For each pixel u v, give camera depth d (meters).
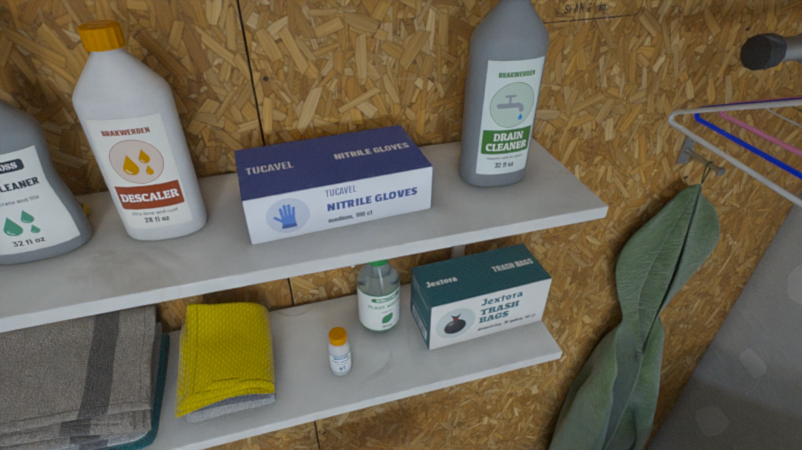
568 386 1.398
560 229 1.000
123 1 0.567
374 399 0.751
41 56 0.577
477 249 0.968
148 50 0.604
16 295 0.517
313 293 0.917
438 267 0.832
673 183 1.011
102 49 0.463
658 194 1.019
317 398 0.750
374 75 0.701
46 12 0.553
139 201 0.551
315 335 0.849
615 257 1.105
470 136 0.640
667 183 1.006
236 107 0.674
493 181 0.668
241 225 0.612
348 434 1.232
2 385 0.664
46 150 0.522
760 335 1.316
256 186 0.565
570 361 1.319
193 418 0.724
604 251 1.081
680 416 1.658
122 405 0.664
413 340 0.838
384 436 1.285
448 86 0.743
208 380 0.720
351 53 0.674
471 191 0.670
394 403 1.207
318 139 0.657
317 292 0.919
